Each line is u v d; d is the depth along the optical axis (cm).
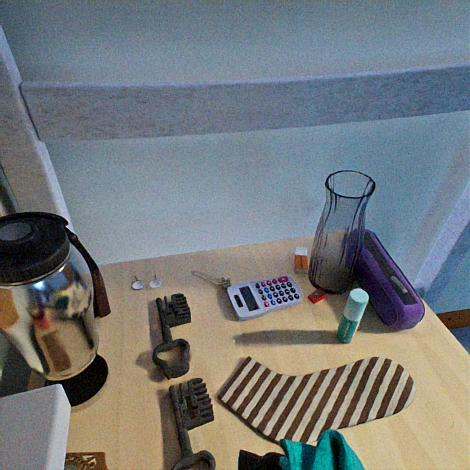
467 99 73.5
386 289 60.5
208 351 56.3
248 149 78.2
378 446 48.3
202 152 76.0
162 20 60.4
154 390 51.7
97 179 74.3
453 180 99.5
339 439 41.0
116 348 56.1
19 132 55.6
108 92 56.4
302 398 51.4
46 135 58.3
